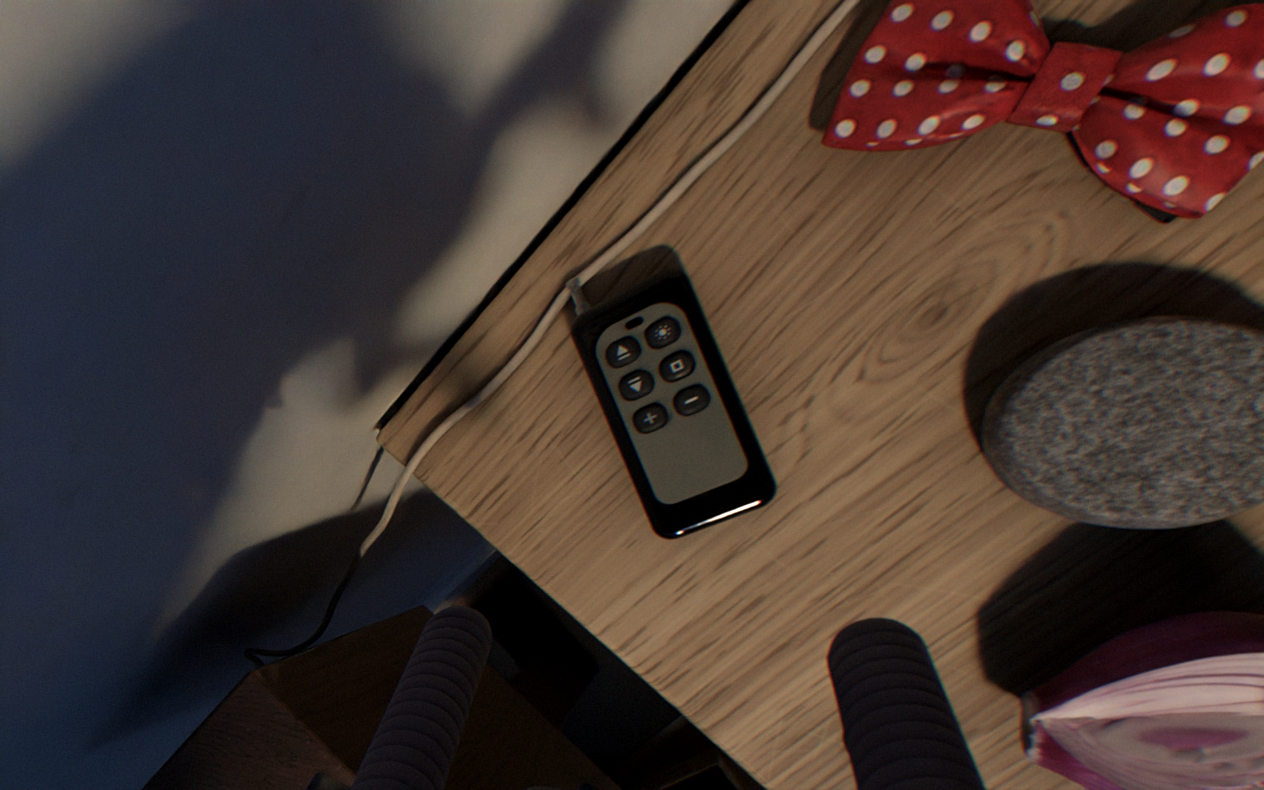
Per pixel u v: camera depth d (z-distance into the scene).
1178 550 0.329
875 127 0.336
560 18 0.287
